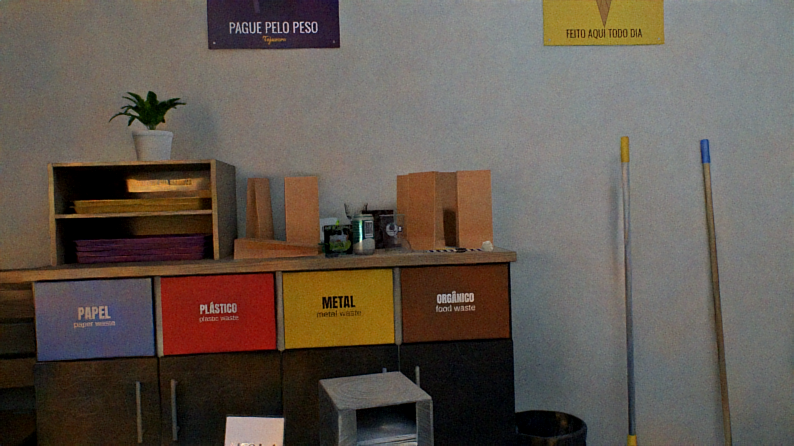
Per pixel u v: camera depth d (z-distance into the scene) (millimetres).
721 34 2459
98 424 1836
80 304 1829
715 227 2472
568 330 2431
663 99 2445
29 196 2256
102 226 2249
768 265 2493
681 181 2457
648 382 2461
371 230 1945
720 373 2373
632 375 2303
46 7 2249
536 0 2396
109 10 2267
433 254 1899
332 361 1889
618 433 2455
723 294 2480
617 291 2444
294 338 1882
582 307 2433
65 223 1980
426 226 2086
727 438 2348
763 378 2500
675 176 2455
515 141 2399
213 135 2305
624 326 2449
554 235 2419
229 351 1868
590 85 2419
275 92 2321
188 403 1856
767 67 2477
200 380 1858
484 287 1927
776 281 2497
